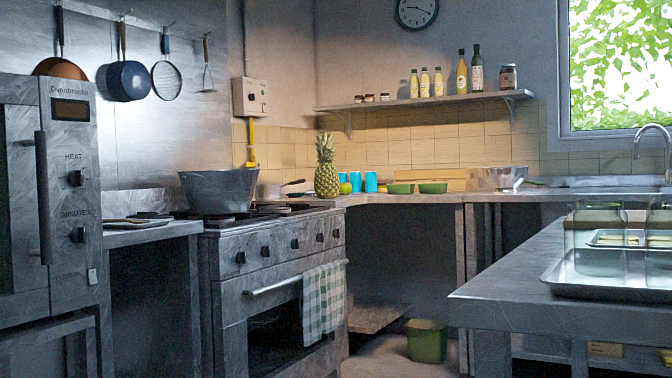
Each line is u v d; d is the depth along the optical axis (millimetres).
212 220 2195
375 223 3791
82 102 1510
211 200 2117
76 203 1491
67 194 1469
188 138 2842
